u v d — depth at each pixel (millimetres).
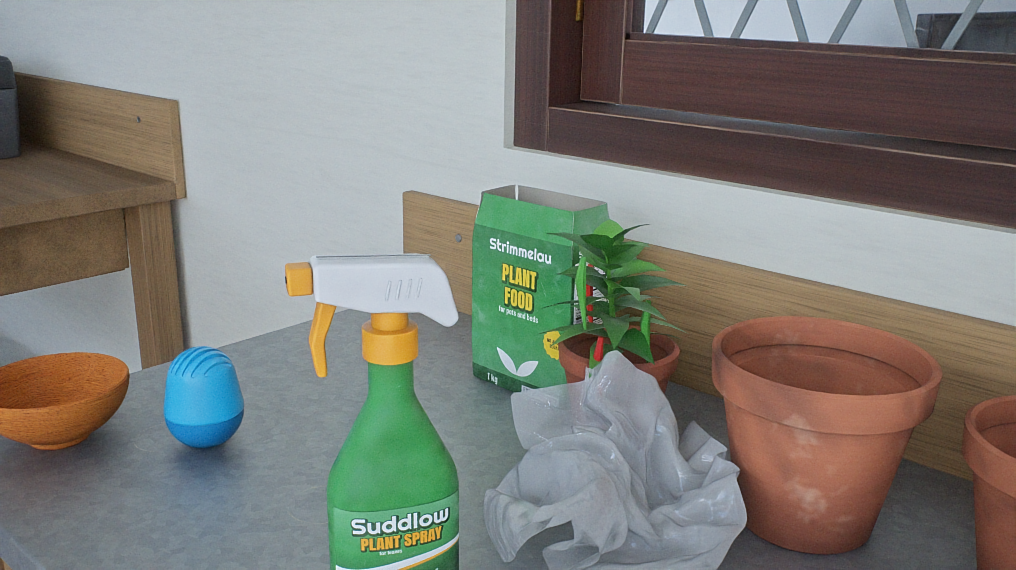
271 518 683
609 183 959
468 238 1088
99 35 1628
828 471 615
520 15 1010
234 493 715
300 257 1361
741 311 865
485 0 1019
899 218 769
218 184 1470
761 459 638
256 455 773
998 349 720
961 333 736
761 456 637
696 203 895
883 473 626
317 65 1239
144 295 1559
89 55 1669
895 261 779
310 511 693
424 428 564
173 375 751
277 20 1277
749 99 908
